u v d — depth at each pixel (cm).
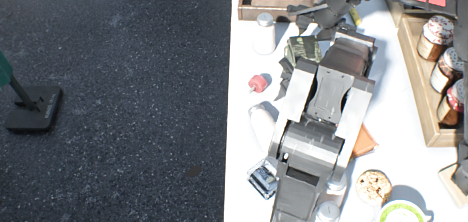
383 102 91.0
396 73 95.9
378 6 110.3
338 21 86.3
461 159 70.4
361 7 110.2
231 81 96.2
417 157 82.3
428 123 82.4
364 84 39.2
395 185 78.9
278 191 47.7
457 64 82.4
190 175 162.0
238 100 92.9
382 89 93.2
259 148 85.4
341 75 40.5
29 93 185.9
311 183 43.4
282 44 102.6
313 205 47.1
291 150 41.1
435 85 89.8
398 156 82.7
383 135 85.9
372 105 90.6
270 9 103.8
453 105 79.3
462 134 78.2
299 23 85.1
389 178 79.9
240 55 100.9
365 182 78.2
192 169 163.6
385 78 95.1
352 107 39.3
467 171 69.3
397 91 92.7
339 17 80.3
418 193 77.5
